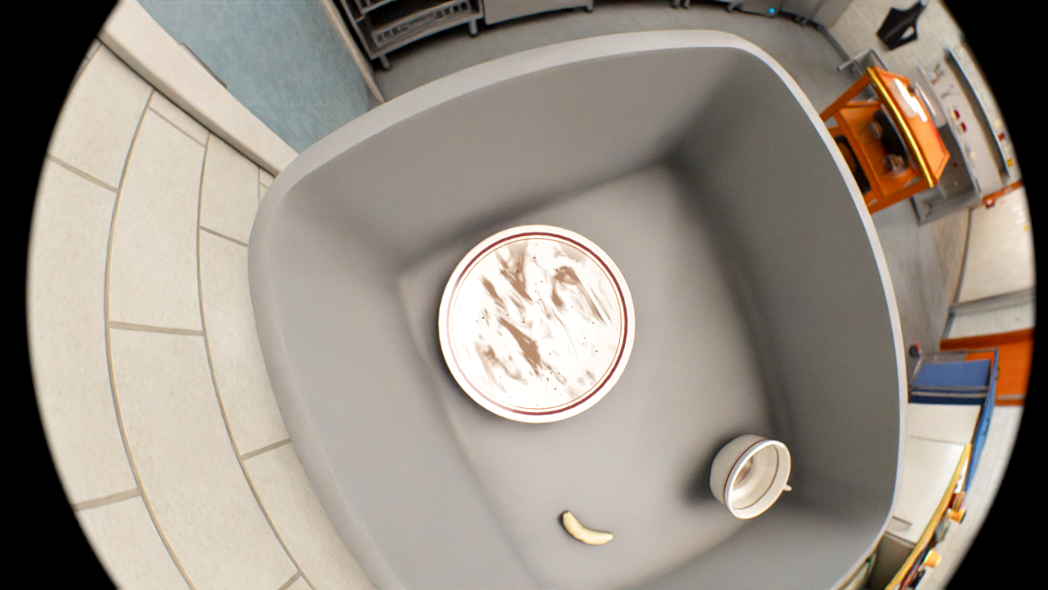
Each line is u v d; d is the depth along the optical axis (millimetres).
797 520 217
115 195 67
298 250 168
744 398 295
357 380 186
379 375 214
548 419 262
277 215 145
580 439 292
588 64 158
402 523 152
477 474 283
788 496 262
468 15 1165
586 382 272
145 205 102
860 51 1203
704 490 282
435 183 214
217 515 97
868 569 361
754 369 299
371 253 249
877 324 149
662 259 314
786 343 270
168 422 94
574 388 272
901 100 409
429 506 188
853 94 614
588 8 1349
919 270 1202
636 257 314
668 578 253
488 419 295
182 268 144
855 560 106
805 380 250
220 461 126
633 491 284
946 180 854
